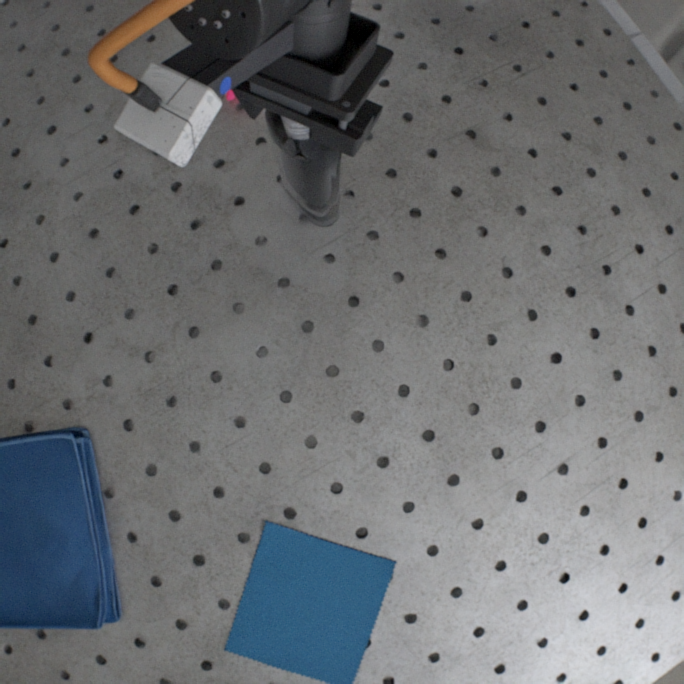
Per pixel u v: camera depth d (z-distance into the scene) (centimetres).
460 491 43.4
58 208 47.2
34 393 44.6
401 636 41.5
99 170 47.8
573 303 45.7
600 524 42.8
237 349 45.2
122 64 49.6
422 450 43.9
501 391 44.6
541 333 45.3
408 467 43.7
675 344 45.1
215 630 41.6
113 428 44.2
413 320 45.5
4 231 46.9
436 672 41.0
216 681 40.9
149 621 41.7
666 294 45.9
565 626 41.5
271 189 47.3
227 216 47.0
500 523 43.0
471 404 45.6
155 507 43.2
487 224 46.8
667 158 48.0
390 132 48.2
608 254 46.4
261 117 48.4
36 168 47.9
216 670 41.1
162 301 45.8
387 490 43.4
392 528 43.0
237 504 43.3
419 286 46.0
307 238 46.6
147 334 45.4
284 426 44.2
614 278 46.1
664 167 47.8
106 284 46.1
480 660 41.1
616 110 48.7
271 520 43.1
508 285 46.0
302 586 42.2
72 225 47.0
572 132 48.3
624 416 44.2
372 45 26.3
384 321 45.5
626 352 45.1
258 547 42.6
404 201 47.1
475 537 42.8
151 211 47.1
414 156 47.8
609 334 45.3
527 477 43.5
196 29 18.5
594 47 49.9
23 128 48.6
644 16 82.1
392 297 45.8
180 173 47.6
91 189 47.5
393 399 44.6
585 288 45.9
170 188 47.4
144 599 42.0
